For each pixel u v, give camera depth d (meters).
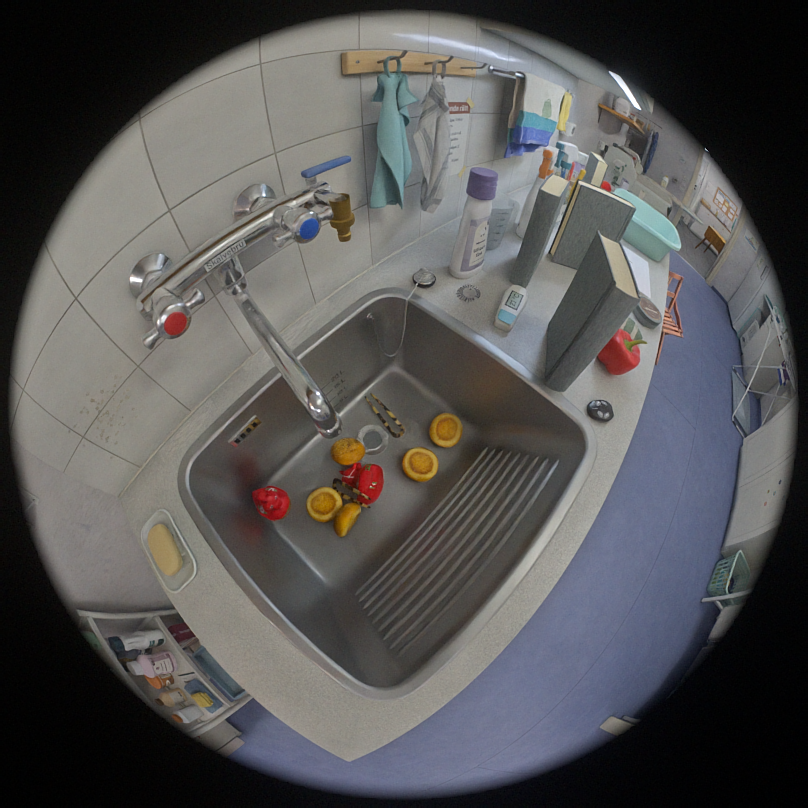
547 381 0.447
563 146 0.449
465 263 0.526
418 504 0.601
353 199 0.416
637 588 0.996
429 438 0.672
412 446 0.664
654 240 0.618
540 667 0.875
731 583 0.758
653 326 0.521
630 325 0.506
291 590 0.391
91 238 0.140
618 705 0.627
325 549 0.562
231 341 0.423
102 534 0.339
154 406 0.356
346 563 0.550
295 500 0.605
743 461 1.134
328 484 0.623
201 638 0.271
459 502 0.528
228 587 0.316
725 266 1.832
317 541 0.568
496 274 0.576
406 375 0.737
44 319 0.124
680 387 1.521
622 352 0.416
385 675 0.295
